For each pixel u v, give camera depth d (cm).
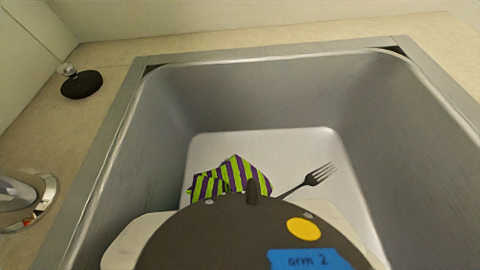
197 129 37.2
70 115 20.9
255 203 6.4
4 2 20.8
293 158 33.9
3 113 20.2
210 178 30.5
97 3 25.5
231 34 27.9
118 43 29.2
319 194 30.0
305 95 29.2
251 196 6.5
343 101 30.3
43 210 14.5
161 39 28.8
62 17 27.0
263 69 24.8
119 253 11.7
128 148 19.0
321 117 34.4
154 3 25.6
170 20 27.6
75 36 29.6
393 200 23.4
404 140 21.5
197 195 29.5
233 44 26.3
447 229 17.3
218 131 38.2
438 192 18.0
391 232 23.9
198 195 29.5
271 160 34.1
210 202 6.5
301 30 26.9
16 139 19.5
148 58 25.7
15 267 12.8
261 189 28.7
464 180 15.8
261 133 37.6
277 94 29.0
